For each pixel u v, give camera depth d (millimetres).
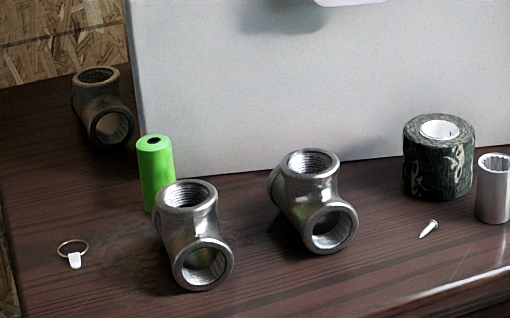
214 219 682
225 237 735
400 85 785
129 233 748
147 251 725
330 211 687
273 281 683
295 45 758
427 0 748
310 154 722
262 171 815
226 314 654
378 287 668
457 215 738
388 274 680
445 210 745
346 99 787
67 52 1143
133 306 668
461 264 683
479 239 708
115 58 1167
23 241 747
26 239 749
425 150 737
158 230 724
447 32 764
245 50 757
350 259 699
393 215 744
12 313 1297
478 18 759
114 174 828
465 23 761
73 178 826
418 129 758
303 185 694
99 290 686
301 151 721
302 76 773
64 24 1124
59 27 1124
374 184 785
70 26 1128
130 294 680
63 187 814
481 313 717
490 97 798
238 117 787
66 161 853
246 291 675
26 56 1128
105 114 846
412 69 778
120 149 865
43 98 970
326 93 783
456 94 794
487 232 715
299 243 721
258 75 769
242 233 738
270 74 769
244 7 738
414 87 787
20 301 684
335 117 795
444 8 753
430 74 782
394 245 710
